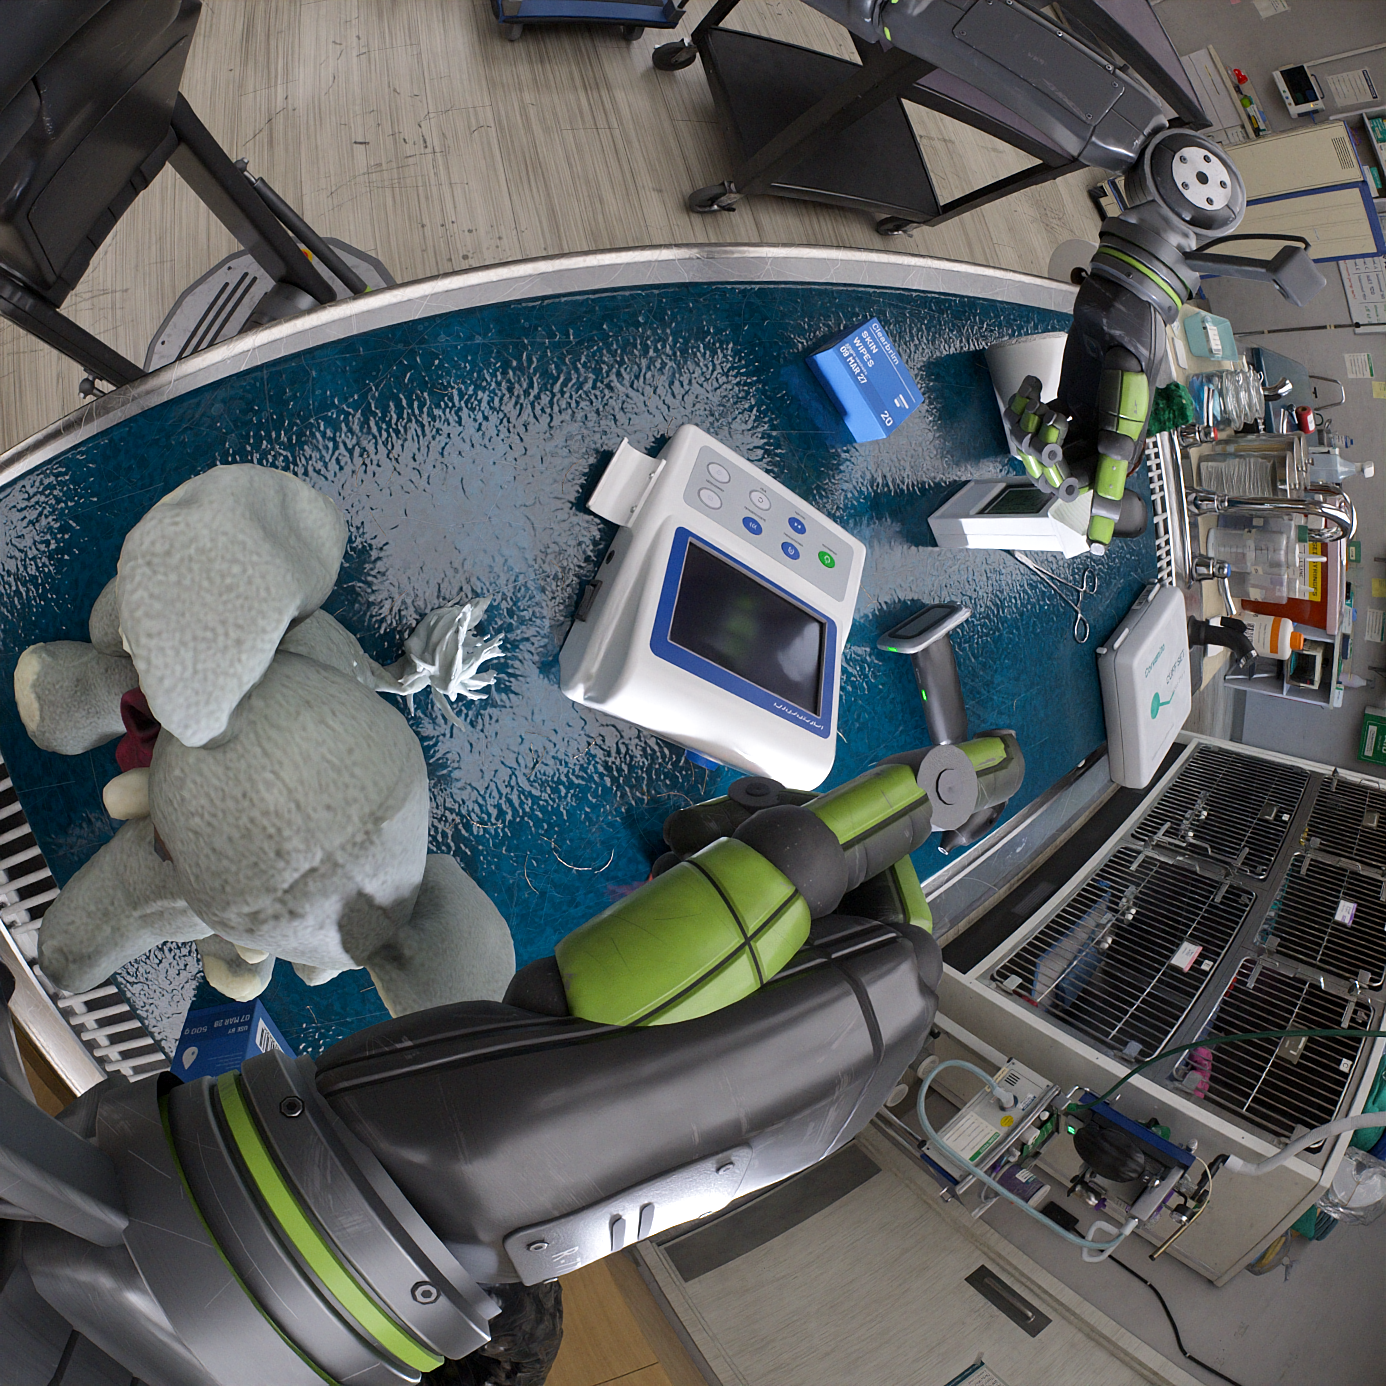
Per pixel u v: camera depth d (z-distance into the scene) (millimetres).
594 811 362
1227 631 723
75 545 208
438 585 308
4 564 183
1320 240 1196
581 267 339
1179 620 587
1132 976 2122
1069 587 546
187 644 101
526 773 342
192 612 103
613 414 335
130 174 287
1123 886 2139
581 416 328
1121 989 2092
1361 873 1221
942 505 452
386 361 276
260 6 642
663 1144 68
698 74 1199
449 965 171
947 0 183
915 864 492
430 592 307
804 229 1408
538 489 324
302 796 128
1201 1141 888
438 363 289
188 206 757
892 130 1266
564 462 328
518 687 334
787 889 95
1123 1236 756
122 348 768
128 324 762
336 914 135
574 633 331
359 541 286
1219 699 3231
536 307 306
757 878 95
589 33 1049
